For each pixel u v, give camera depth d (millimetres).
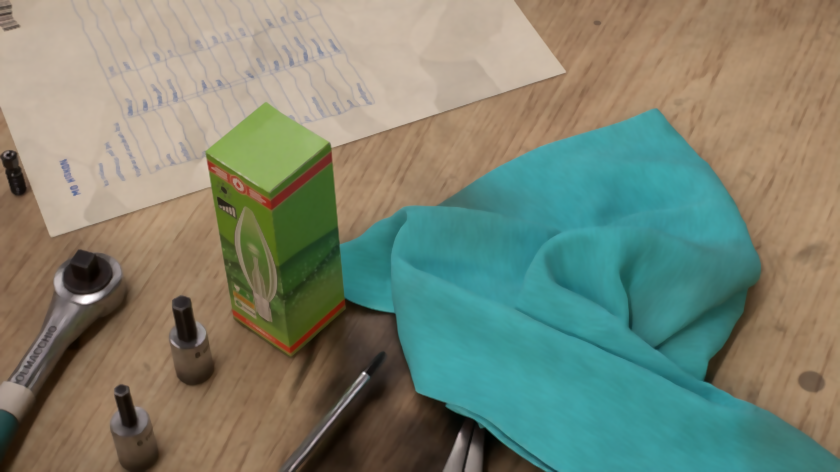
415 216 746
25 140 825
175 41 874
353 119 831
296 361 727
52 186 803
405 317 723
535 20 881
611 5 888
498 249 752
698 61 856
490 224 753
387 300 747
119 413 667
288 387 717
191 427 704
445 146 817
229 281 722
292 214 668
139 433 671
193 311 748
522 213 783
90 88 851
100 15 890
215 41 873
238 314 737
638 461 673
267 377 721
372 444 695
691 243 719
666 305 711
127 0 899
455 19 882
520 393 692
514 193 792
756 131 820
